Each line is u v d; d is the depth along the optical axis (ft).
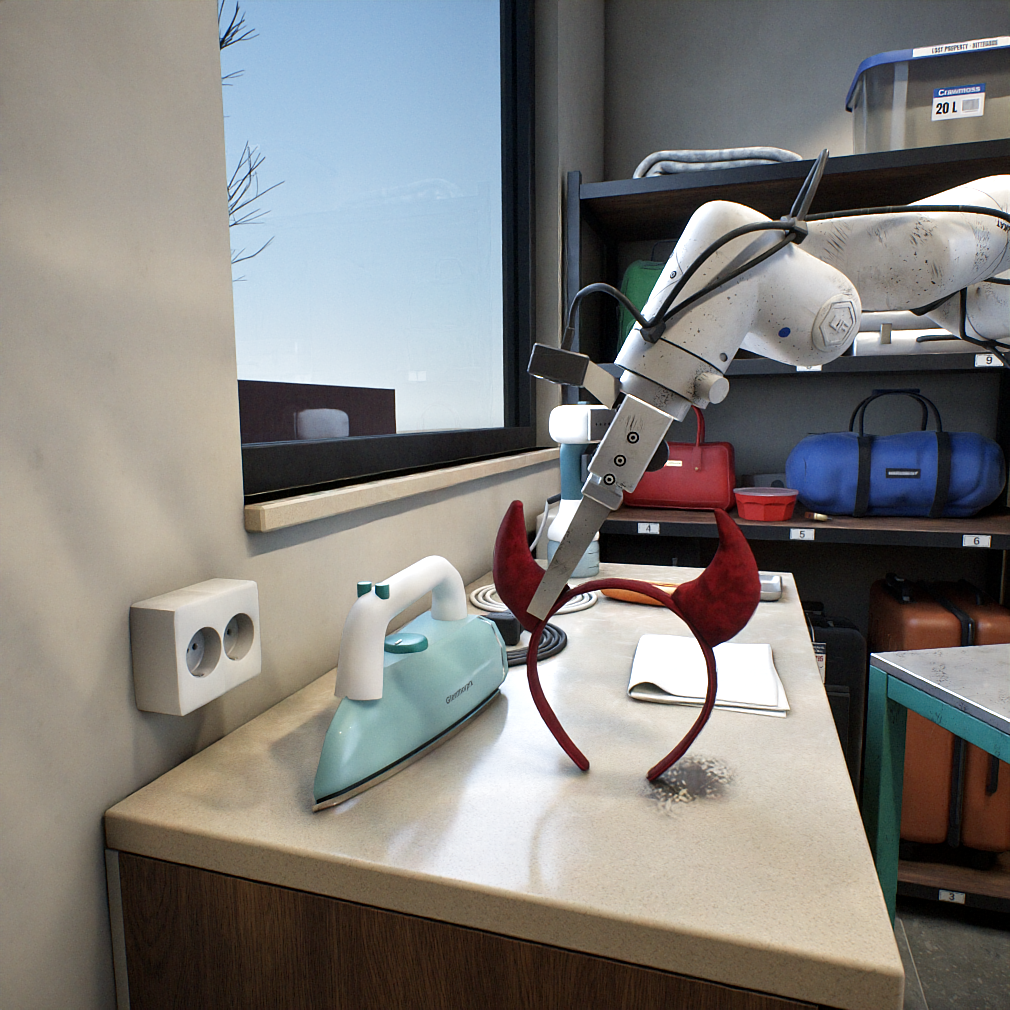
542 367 1.779
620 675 2.617
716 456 6.265
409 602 2.083
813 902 1.399
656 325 1.668
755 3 6.810
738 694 2.361
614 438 1.670
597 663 2.744
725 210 1.637
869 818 3.369
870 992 1.244
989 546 5.159
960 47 5.232
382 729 1.891
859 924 1.338
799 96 6.790
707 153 5.834
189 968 1.722
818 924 1.339
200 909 1.690
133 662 1.837
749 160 5.791
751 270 1.637
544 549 5.065
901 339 5.551
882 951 1.271
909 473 5.709
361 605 1.921
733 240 1.624
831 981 1.262
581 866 1.517
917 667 3.137
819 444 5.941
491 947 1.463
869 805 3.367
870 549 7.061
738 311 1.664
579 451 4.155
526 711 2.309
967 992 4.947
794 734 2.126
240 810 1.745
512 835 1.631
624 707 2.333
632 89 7.231
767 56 6.832
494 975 1.468
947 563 6.871
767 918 1.356
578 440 4.004
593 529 1.753
